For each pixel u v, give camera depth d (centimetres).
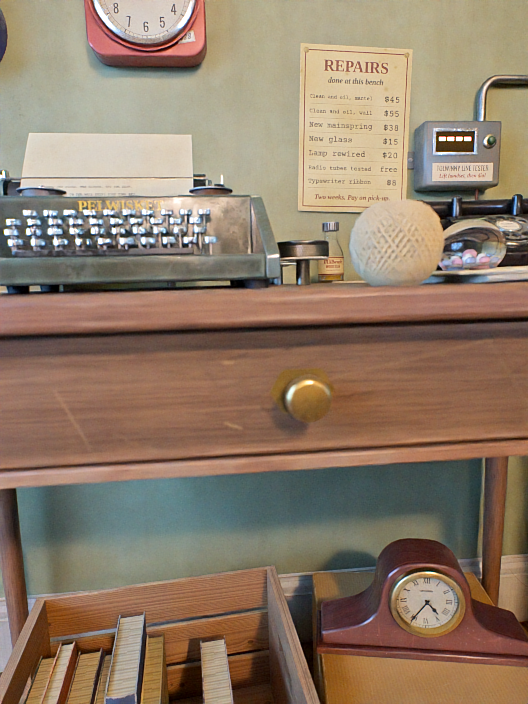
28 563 90.5
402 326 35.0
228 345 34.0
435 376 35.9
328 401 32.0
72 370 33.2
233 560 94.5
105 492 89.8
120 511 90.7
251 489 92.5
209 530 93.0
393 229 33.4
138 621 71.5
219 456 36.4
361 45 81.9
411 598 66.4
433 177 81.5
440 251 34.8
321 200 84.8
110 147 61.4
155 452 34.7
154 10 74.1
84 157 60.3
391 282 35.2
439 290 31.5
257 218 46.3
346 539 96.1
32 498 88.6
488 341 35.9
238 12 79.2
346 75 82.2
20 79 77.7
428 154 80.9
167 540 92.5
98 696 63.5
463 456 37.4
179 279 39.9
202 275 40.0
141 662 65.4
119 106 79.7
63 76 78.2
